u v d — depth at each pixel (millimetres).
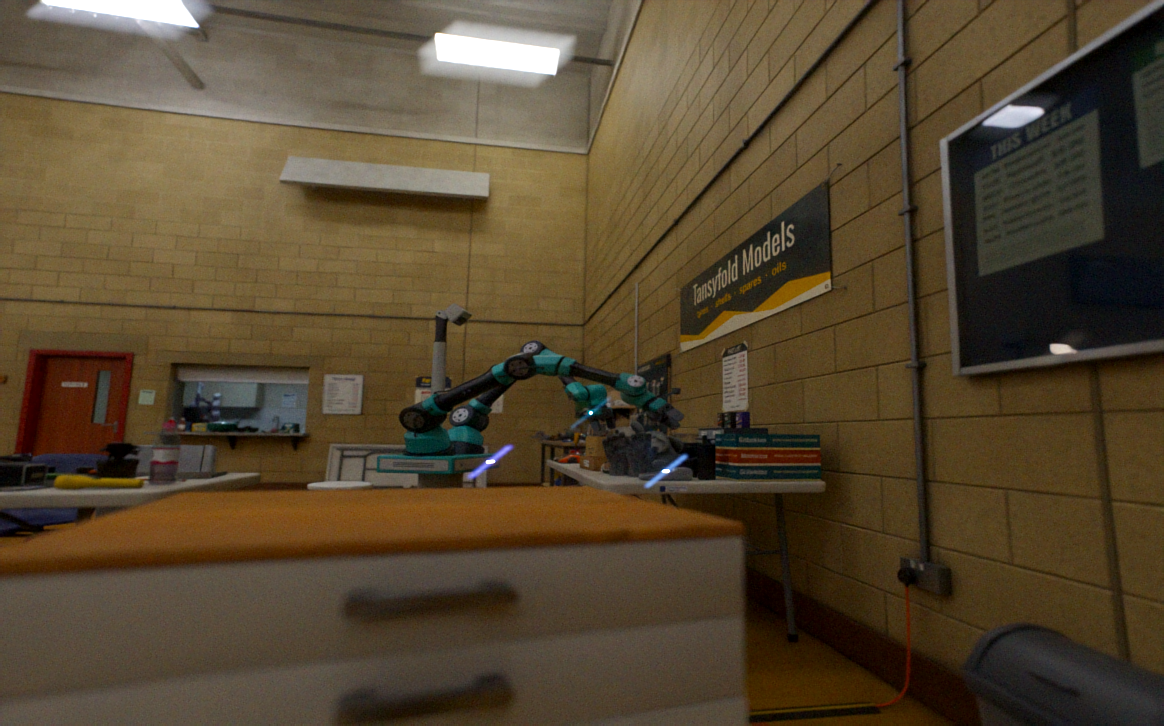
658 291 4382
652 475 1957
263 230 7190
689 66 3885
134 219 6942
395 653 600
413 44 7600
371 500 973
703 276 3435
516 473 7386
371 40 7539
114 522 705
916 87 1762
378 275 7378
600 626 676
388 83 7702
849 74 2093
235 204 7169
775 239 2571
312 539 605
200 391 9033
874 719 1507
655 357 4389
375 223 7448
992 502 1425
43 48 7004
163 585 539
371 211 7458
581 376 1894
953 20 1632
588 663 666
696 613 719
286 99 7437
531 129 7984
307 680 569
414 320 7389
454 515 805
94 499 1369
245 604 559
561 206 7926
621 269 5675
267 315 7078
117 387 6771
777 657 1918
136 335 6793
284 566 574
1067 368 1257
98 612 522
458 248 7602
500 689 593
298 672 568
